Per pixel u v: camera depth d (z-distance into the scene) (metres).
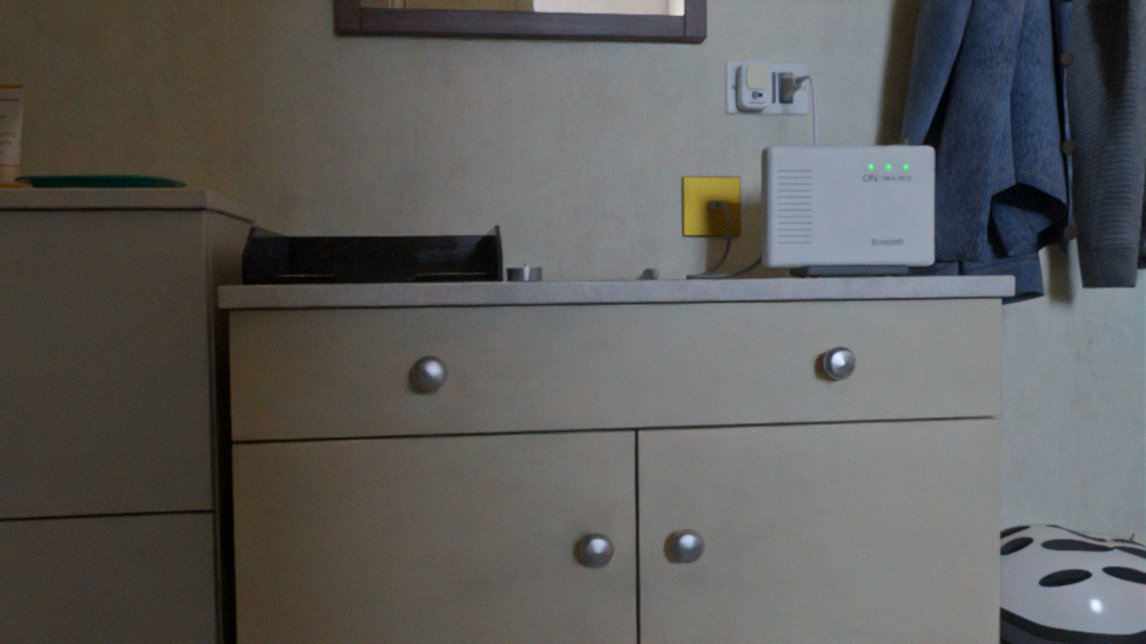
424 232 1.249
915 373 1.012
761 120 1.302
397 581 0.949
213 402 0.997
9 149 1.115
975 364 1.020
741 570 0.995
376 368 0.939
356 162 1.235
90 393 0.962
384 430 0.942
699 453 0.984
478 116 1.253
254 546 0.930
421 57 1.240
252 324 0.922
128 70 1.194
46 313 0.954
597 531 0.974
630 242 1.285
